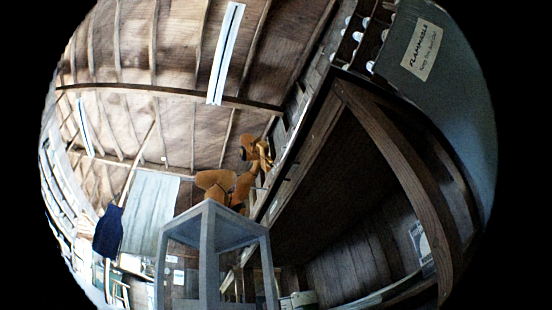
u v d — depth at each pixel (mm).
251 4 1769
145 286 2033
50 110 1296
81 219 5088
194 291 4259
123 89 2202
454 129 308
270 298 692
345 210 959
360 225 1118
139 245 1632
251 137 1232
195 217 749
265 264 817
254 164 1390
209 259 575
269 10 1847
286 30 2081
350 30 1206
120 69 2186
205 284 499
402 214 825
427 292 461
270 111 2826
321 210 919
